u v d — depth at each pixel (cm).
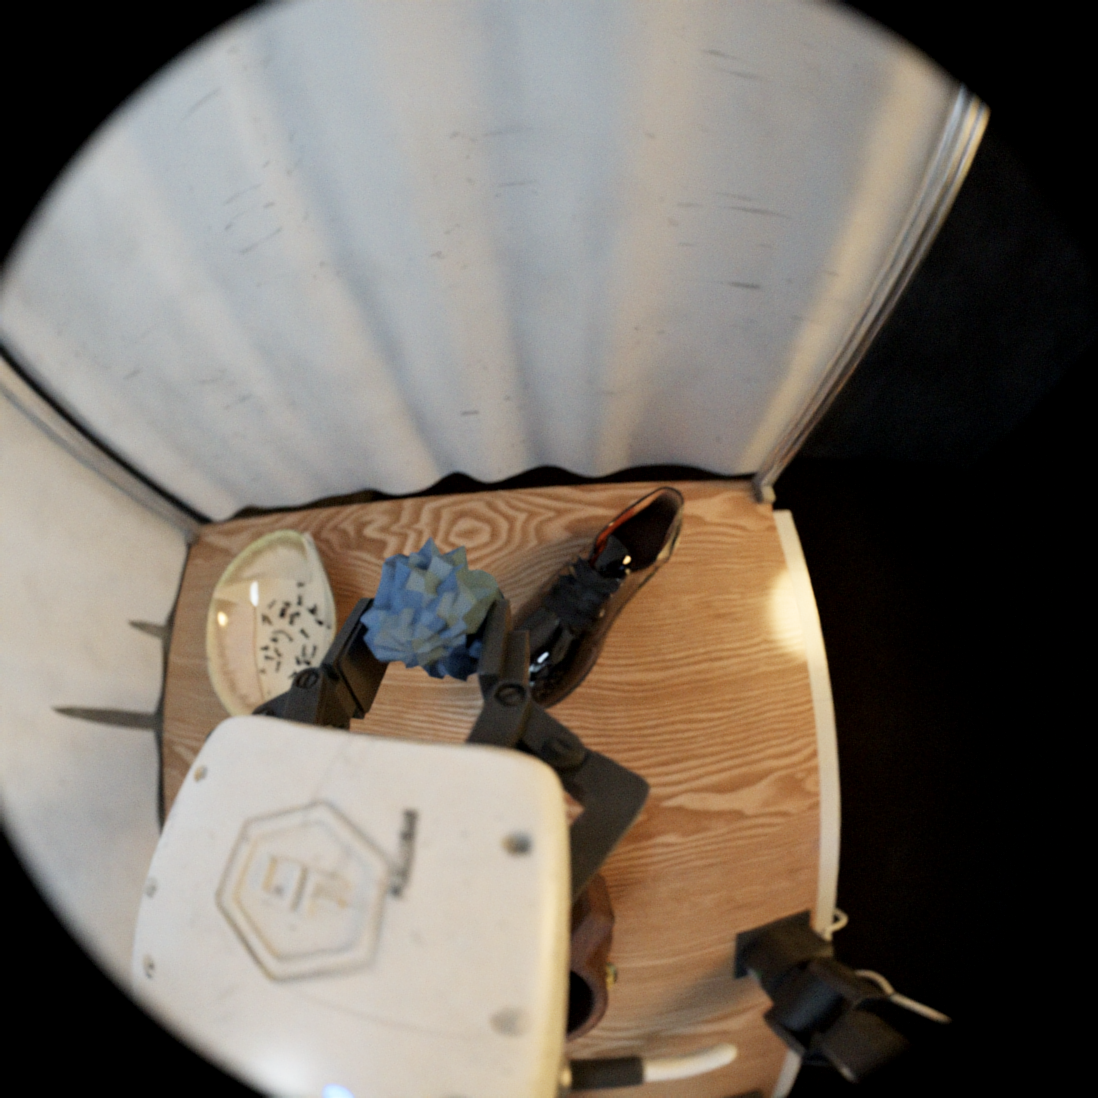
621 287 24.6
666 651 40.4
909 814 76.7
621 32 7.2
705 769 34.9
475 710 38.7
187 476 39.8
